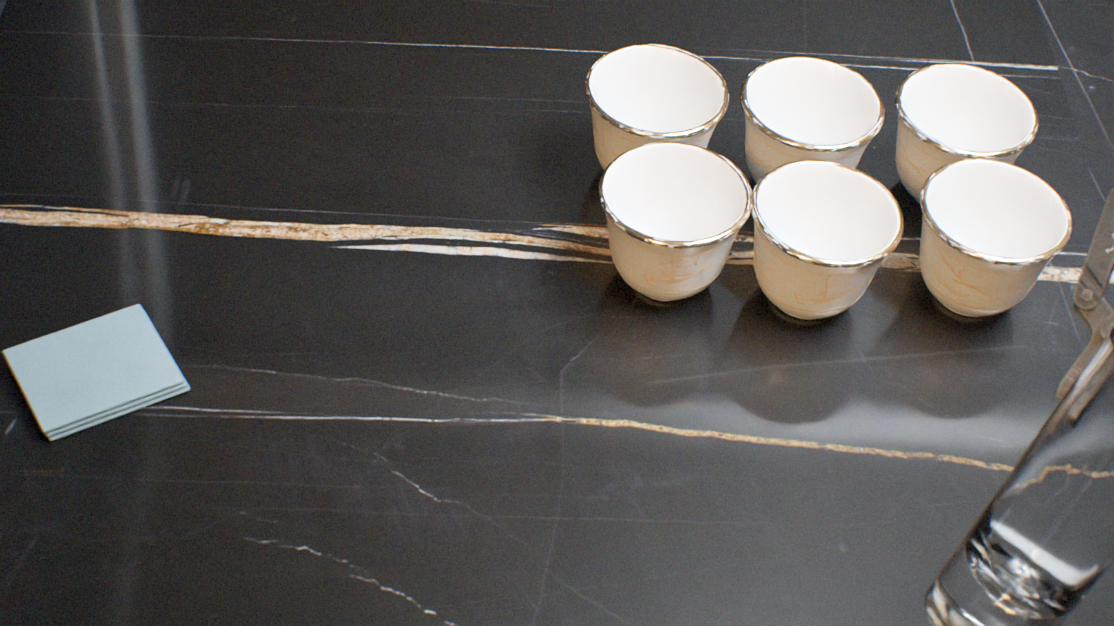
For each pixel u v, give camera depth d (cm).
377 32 124.5
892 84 125.1
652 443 100.3
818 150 108.4
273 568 92.4
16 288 104.8
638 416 101.6
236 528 94.0
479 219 112.0
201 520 94.1
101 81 118.5
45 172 111.9
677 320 107.2
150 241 108.4
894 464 100.7
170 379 99.6
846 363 105.9
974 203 110.2
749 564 95.0
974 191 109.7
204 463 96.8
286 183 113.0
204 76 119.7
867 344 107.1
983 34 130.1
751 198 104.4
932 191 107.3
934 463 101.0
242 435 98.4
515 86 121.6
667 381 103.7
